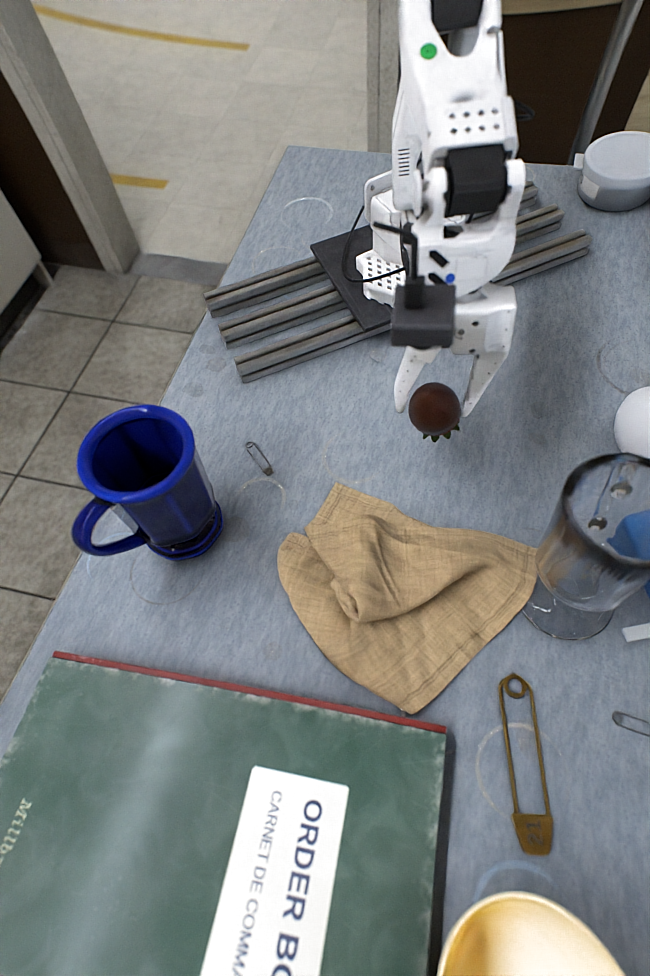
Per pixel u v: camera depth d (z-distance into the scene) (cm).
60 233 202.6
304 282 64.1
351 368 58.3
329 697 42.1
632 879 36.0
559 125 136.0
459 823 37.8
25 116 169.8
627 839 36.9
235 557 48.3
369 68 134.6
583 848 36.8
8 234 183.9
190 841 36.6
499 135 33.5
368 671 41.7
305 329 61.4
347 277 58.8
